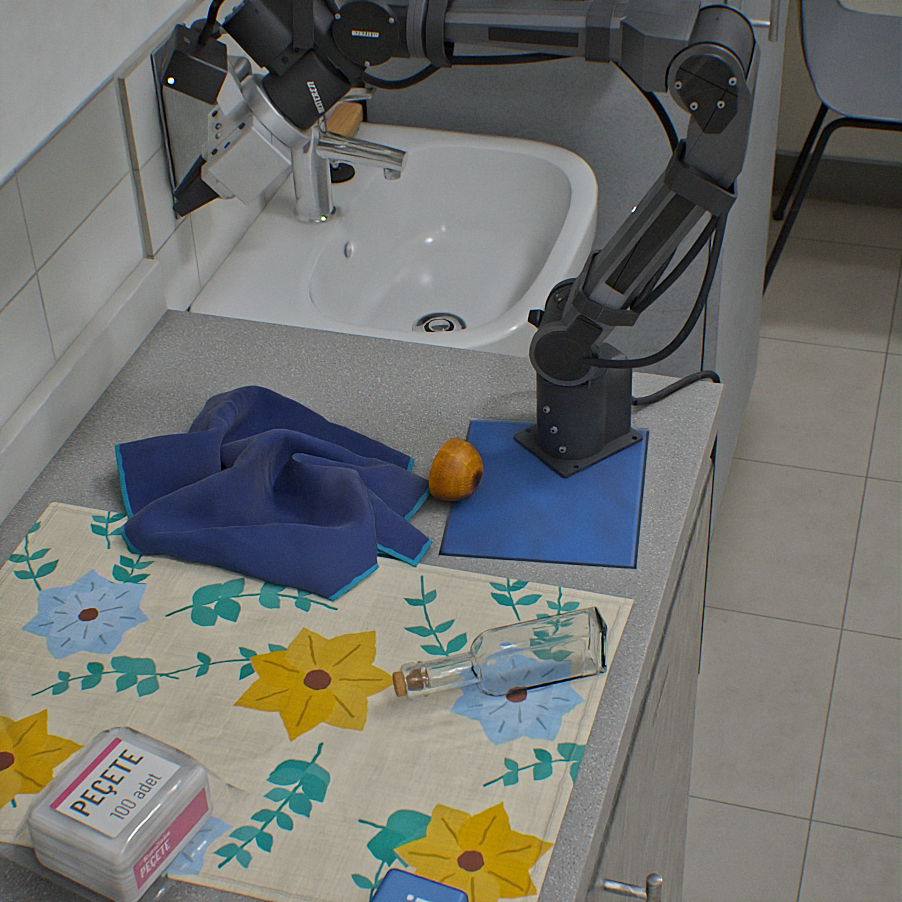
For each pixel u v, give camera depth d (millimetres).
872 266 3532
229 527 1444
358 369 1686
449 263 2199
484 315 2105
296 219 2030
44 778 1269
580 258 1978
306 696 1327
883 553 2814
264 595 1422
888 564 2792
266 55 1376
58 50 885
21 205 1503
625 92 2191
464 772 1258
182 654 1370
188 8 1791
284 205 2061
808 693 2567
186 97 1715
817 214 3712
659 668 1461
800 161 3579
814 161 3172
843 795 2406
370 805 1236
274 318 1860
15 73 847
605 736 1283
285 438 1523
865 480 2969
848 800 2399
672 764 1702
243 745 1288
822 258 3565
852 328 3351
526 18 1315
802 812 2385
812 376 3226
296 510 1504
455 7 1336
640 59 1291
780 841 2345
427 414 1621
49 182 1545
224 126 1419
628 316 1438
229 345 1729
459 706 1312
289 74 1387
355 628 1386
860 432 3080
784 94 3662
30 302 1543
